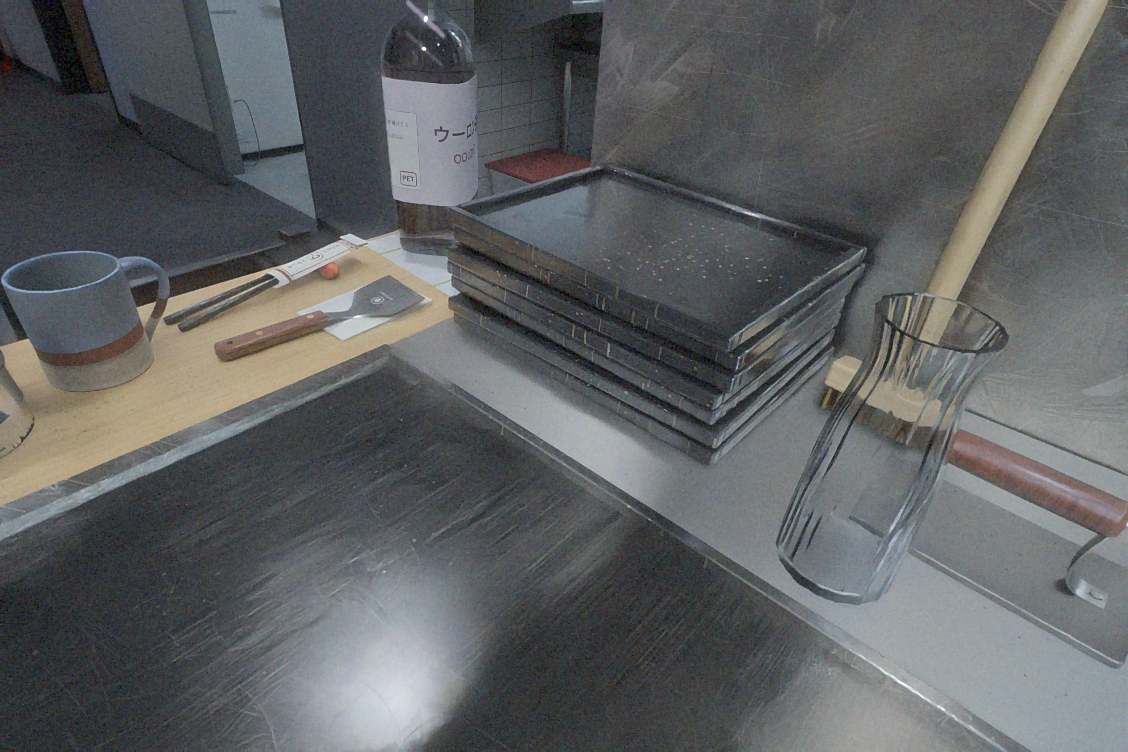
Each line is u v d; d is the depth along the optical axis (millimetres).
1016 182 564
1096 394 587
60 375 587
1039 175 552
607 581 467
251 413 584
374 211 2658
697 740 381
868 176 637
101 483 510
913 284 649
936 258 627
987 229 538
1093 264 553
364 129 2483
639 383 580
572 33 2395
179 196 3233
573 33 2399
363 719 379
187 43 3038
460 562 473
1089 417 598
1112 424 589
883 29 584
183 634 416
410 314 747
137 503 500
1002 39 534
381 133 2424
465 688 397
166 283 641
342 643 417
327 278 799
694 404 547
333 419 594
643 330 577
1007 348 618
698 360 528
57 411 574
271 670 400
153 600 434
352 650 413
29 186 3200
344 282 799
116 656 402
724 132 715
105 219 2958
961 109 569
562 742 376
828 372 620
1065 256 562
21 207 2998
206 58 3204
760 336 527
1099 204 535
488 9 2035
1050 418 618
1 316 1602
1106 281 551
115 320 585
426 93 749
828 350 704
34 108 4221
